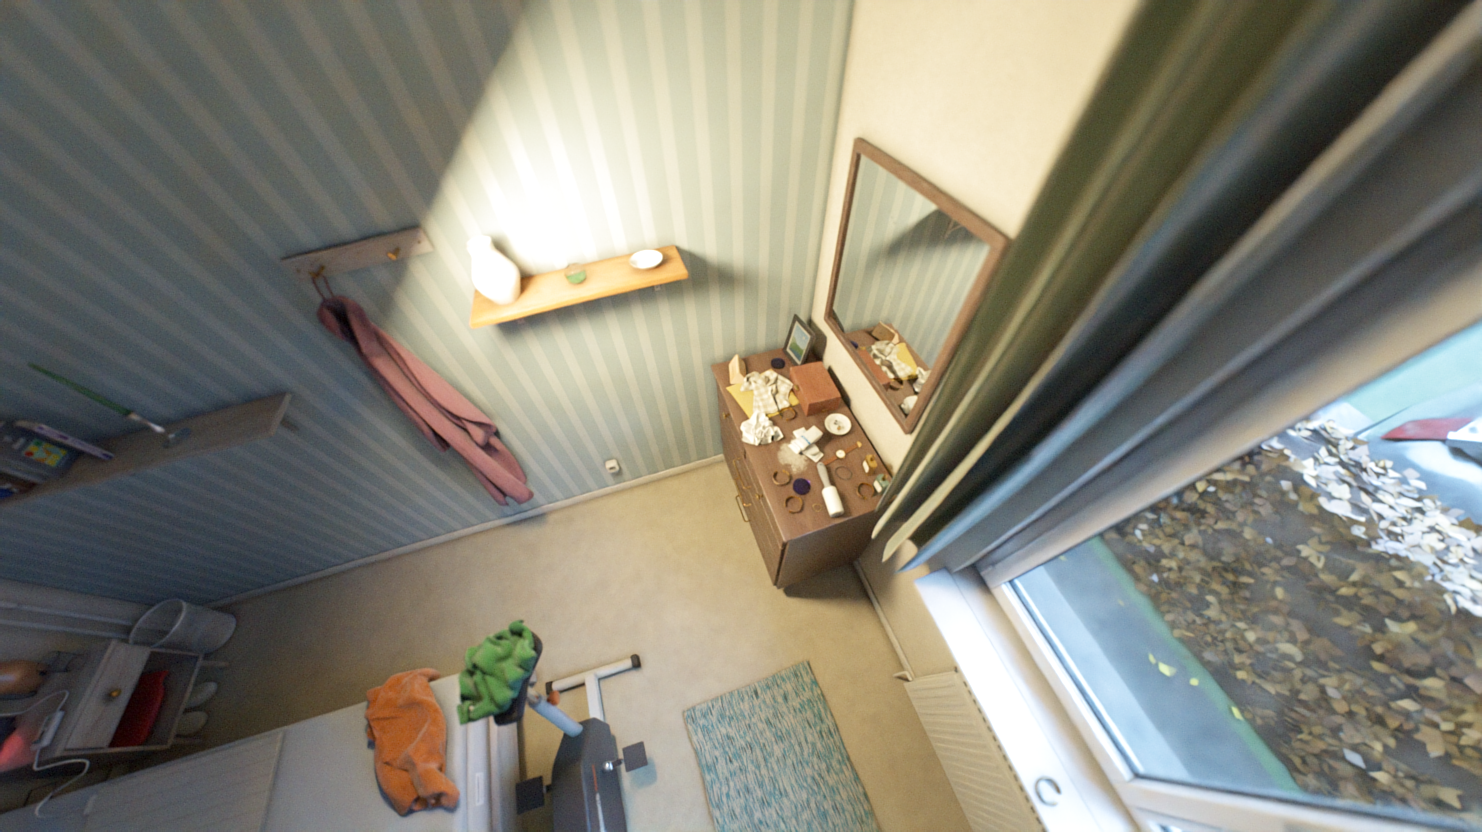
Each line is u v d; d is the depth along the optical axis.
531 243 1.214
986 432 0.913
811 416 1.715
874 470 1.558
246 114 0.767
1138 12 0.350
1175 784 0.815
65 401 1.039
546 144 1.022
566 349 1.577
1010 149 0.726
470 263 1.192
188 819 1.112
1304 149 0.344
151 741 1.537
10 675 1.278
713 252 1.460
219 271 0.958
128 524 1.442
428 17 0.761
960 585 1.321
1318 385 0.472
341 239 1.013
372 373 1.219
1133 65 0.391
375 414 1.483
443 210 1.054
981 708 1.113
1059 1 0.564
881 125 1.043
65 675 1.373
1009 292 0.672
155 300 0.948
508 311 1.181
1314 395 0.478
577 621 2.052
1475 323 0.361
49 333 0.909
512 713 1.068
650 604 2.107
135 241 0.847
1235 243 0.434
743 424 1.667
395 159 0.927
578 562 2.239
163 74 0.681
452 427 1.500
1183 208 0.375
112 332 0.962
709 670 1.919
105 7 0.598
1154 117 0.364
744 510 2.262
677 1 0.875
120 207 0.794
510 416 1.744
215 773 1.185
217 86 0.721
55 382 0.994
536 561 2.240
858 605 2.091
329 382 1.314
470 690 1.057
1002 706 1.106
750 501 1.961
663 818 1.574
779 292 1.711
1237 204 0.391
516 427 1.808
